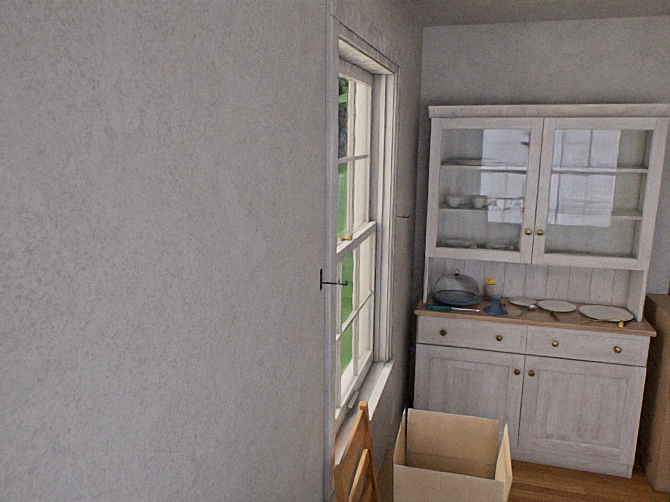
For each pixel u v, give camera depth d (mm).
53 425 552
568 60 3072
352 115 2097
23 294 505
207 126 816
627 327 2867
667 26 2917
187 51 750
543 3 2642
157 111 691
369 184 2448
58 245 543
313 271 1389
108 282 620
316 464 1536
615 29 2982
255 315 1040
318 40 1309
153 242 700
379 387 2373
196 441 845
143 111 663
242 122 932
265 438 1134
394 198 2499
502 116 2927
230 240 915
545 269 3286
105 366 624
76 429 585
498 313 3046
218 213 868
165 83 704
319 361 1498
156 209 702
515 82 3166
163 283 728
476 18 2989
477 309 3143
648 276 3187
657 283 3182
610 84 3041
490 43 3160
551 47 3081
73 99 550
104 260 611
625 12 2835
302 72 1212
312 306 1401
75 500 591
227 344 930
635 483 2990
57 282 545
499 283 3375
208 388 873
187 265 785
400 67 2418
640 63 2983
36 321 522
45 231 526
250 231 993
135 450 691
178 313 770
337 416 1988
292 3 1126
